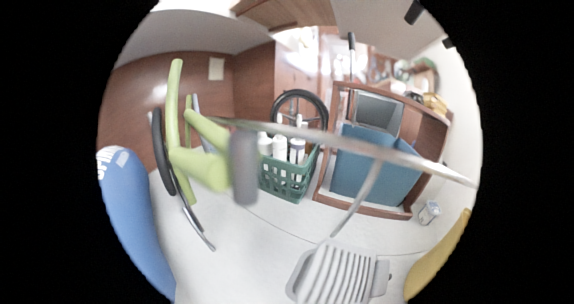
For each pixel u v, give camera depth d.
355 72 1.421
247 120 0.235
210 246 0.179
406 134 0.463
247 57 0.753
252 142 0.121
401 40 0.171
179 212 0.254
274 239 0.263
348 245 0.164
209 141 0.200
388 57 0.936
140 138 0.273
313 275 0.102
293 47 0.844
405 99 0.179
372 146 0.136
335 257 0.137
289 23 0.429
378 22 0.156
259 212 0.349
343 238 0.252
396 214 0.244
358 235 0.249
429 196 0.207
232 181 0.128
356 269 0.112
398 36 0.160
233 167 0.121
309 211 0.362
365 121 0.403
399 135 0.495
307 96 0.569
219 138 0.182
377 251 0.173
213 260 0.156
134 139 0.221
